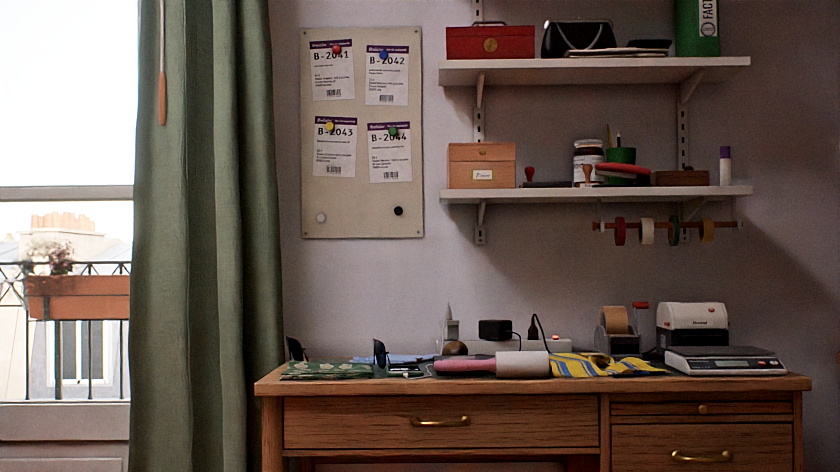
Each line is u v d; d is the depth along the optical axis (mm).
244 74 2353
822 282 2537
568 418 1980
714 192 2306
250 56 2342
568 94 2556
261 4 2343
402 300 2549
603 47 2429
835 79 2549
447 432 1982
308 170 2553
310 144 2554
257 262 2350
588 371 2030
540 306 2544
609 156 2428
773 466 1973
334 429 1985
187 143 2300
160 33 2362
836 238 2540
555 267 2546
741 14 2555
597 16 2559
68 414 2559
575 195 2310
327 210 2550
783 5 2554
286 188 2559
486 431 1981
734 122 2549
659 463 1976
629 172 2331
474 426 1982
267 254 2340
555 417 1980
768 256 2540
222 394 2299
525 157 2553
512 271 2547
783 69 2551
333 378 2012
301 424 1986
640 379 1962
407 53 2556
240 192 2372
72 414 2559
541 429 1980
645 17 2558
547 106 2556
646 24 2557
